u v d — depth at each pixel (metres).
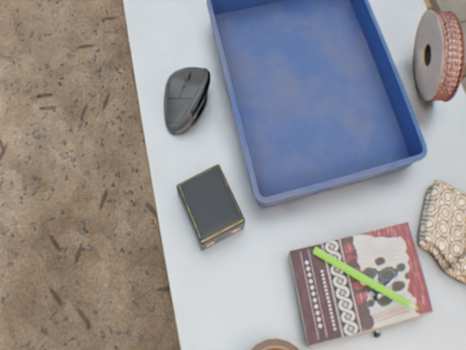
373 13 0.912
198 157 0.854
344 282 0.732
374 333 0.719
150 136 0.873
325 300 0.722
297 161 0.843
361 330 0.696
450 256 0.741
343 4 0.981
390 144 0.851
